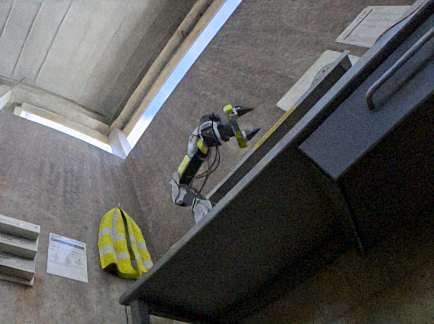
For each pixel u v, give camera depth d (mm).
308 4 515
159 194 1756
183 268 715
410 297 364
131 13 2114
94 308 1150
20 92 2628
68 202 1507
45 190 1466
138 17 2164
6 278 993
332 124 269
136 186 2116
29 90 2874
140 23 2246
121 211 1663
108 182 1940
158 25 2250
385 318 433
